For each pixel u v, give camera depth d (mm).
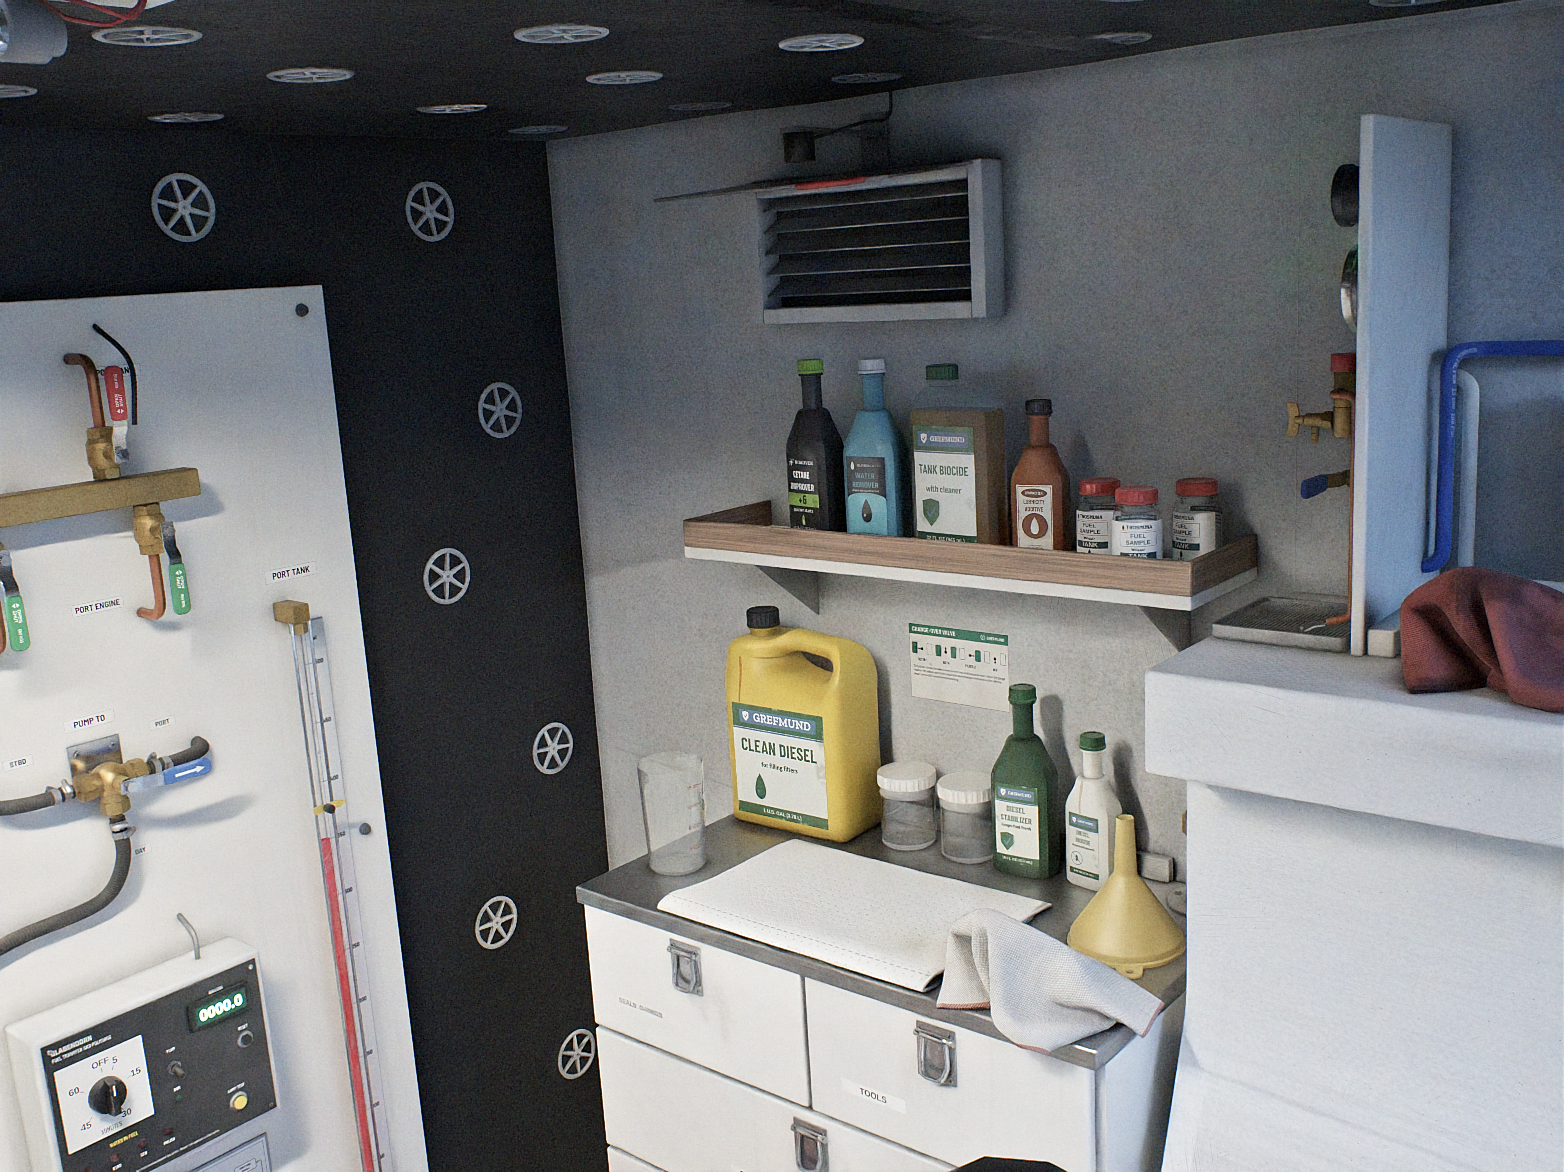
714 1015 1723
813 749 1905
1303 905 1366
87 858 1701
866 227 1848
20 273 1629
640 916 1770
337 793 1953
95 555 1679
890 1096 1568
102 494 1613
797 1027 1638
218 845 1829
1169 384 1640
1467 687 1210
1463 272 1425
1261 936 1399
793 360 1973
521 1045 2302
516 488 2200
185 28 1126
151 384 1712
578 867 2369
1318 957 1366
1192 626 1678
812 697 1895
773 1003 1655
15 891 1640
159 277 1750
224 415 1786
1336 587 1564
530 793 2277
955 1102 1512
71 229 1667
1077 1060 1402
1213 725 1289
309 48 1245
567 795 2337
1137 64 1592
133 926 1751
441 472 2094
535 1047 2326
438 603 2117
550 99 1686
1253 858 1390
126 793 1651
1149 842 1769
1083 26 1385
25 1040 1607
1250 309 1566
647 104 1784
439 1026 2175
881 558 1724
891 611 1948
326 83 1469
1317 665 1307
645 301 2125
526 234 2176
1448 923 1283
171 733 1768
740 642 1960
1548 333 1387
